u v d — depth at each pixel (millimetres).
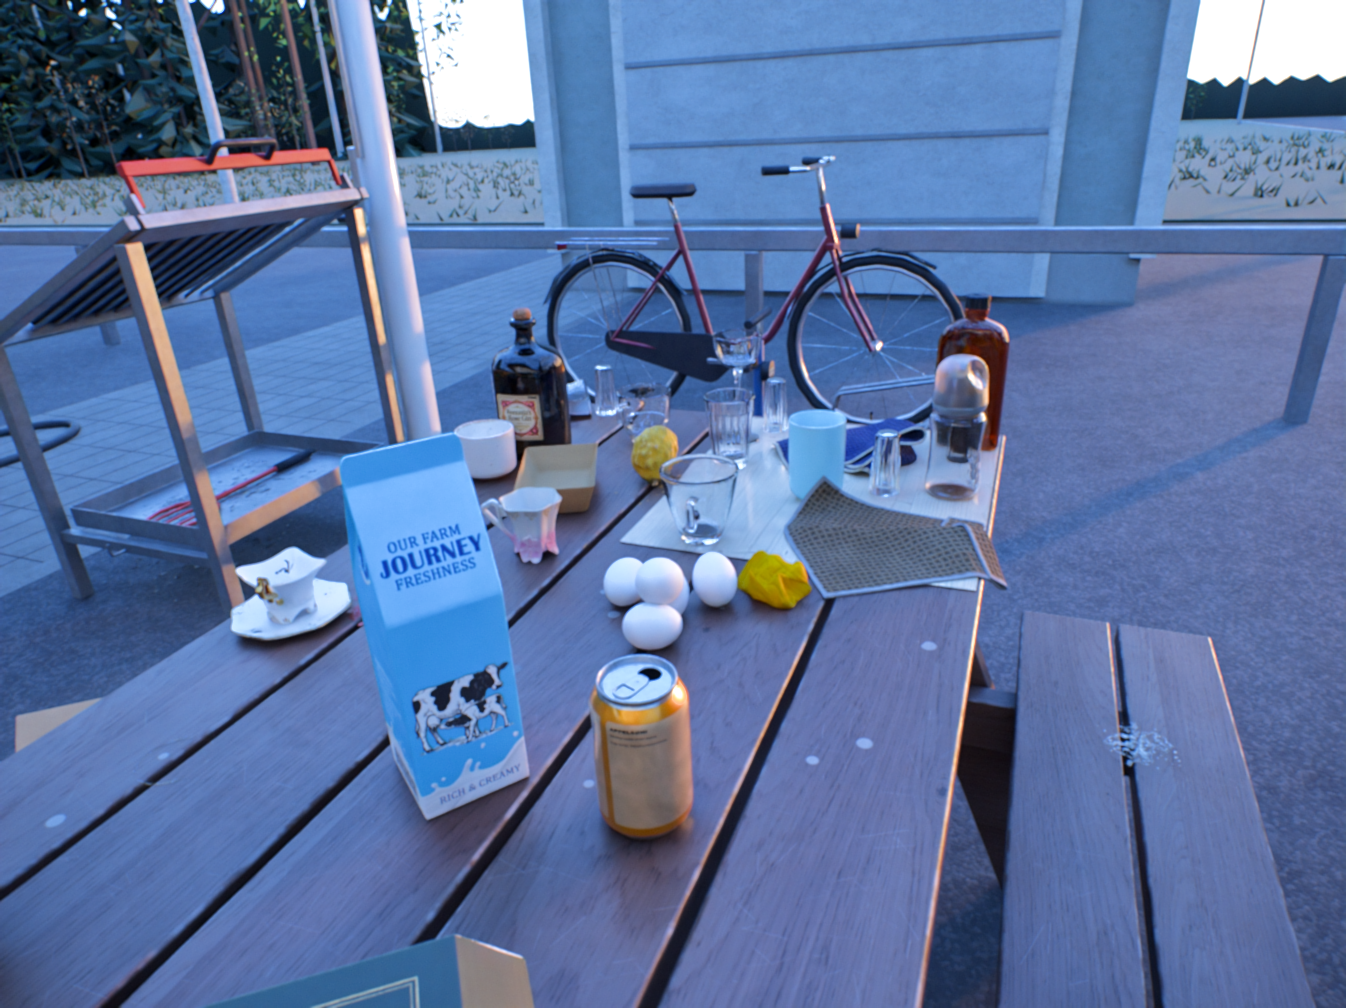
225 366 4944
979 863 1466
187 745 708
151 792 658
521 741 639
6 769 690
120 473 3403
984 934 1340
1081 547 2483
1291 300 5261
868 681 745
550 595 907
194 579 2550
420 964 405
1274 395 3640
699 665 778
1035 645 1292
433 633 570
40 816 640
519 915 540
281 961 518
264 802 643
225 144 2029
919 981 488
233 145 2051
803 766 652
